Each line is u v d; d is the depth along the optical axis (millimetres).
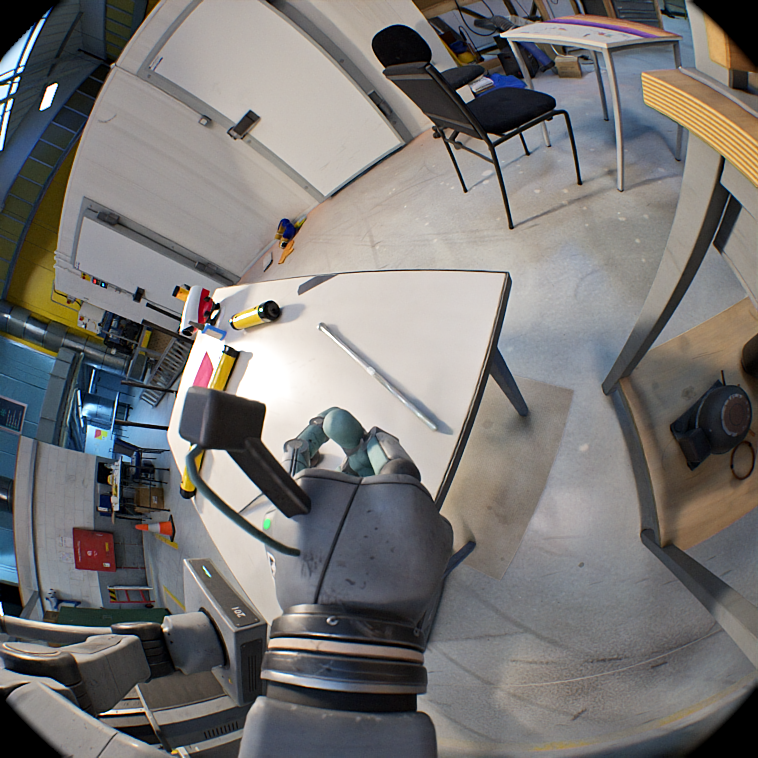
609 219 767
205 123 1239
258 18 575
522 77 1211
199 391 70
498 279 263
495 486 835
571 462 713
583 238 835
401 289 340
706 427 280
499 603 682
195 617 351
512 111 627
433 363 285
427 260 1290
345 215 1896
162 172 1485
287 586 78
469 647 662
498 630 639
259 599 341
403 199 1550
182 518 2364
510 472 820
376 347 337
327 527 89
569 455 723
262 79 1027
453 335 279
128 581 3022
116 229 1649
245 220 2236
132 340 3124
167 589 2491
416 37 857
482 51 1475
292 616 66
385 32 803
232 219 2183
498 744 343
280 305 518
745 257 75
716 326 347
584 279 813
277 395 436
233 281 2878
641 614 370
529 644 553
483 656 617
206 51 678
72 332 4726
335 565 79
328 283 439
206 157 1537
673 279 191
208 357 711
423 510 100
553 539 667
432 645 737
